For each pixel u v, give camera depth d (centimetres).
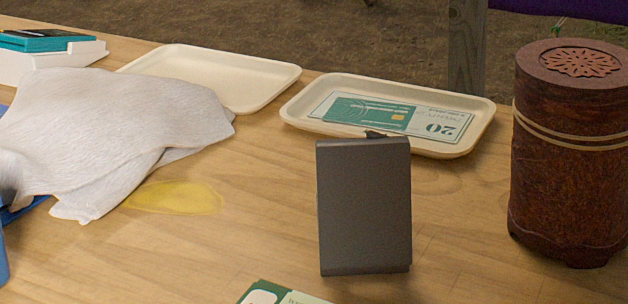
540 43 61.4
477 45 227.2
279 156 75.1
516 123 59.3
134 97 75.9
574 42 61.4
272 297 56.4
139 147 70.7
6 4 410.2
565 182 56.6
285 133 79.3
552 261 59.3
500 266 59.0
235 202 68.0
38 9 401.1
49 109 74.4
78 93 76.8
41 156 68.9
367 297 56.2
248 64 93.9
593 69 56.9
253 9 390.7
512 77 306.9
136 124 72.7
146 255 61.6
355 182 55.3
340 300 56.0
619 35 343.7
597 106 54.3
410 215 55.9
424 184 69.8
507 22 362.8
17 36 89.4
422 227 63.8
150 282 58.5
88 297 57.2
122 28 371.5
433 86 301.6
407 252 56.4
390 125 79.1
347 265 56.4
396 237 56.2
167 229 64.7
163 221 65.8
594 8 245.8
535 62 58.2
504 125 79.4
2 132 72.1
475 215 65.1
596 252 57.8
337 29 361.3
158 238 63.6
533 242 59.4
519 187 59.9
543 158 57.0
